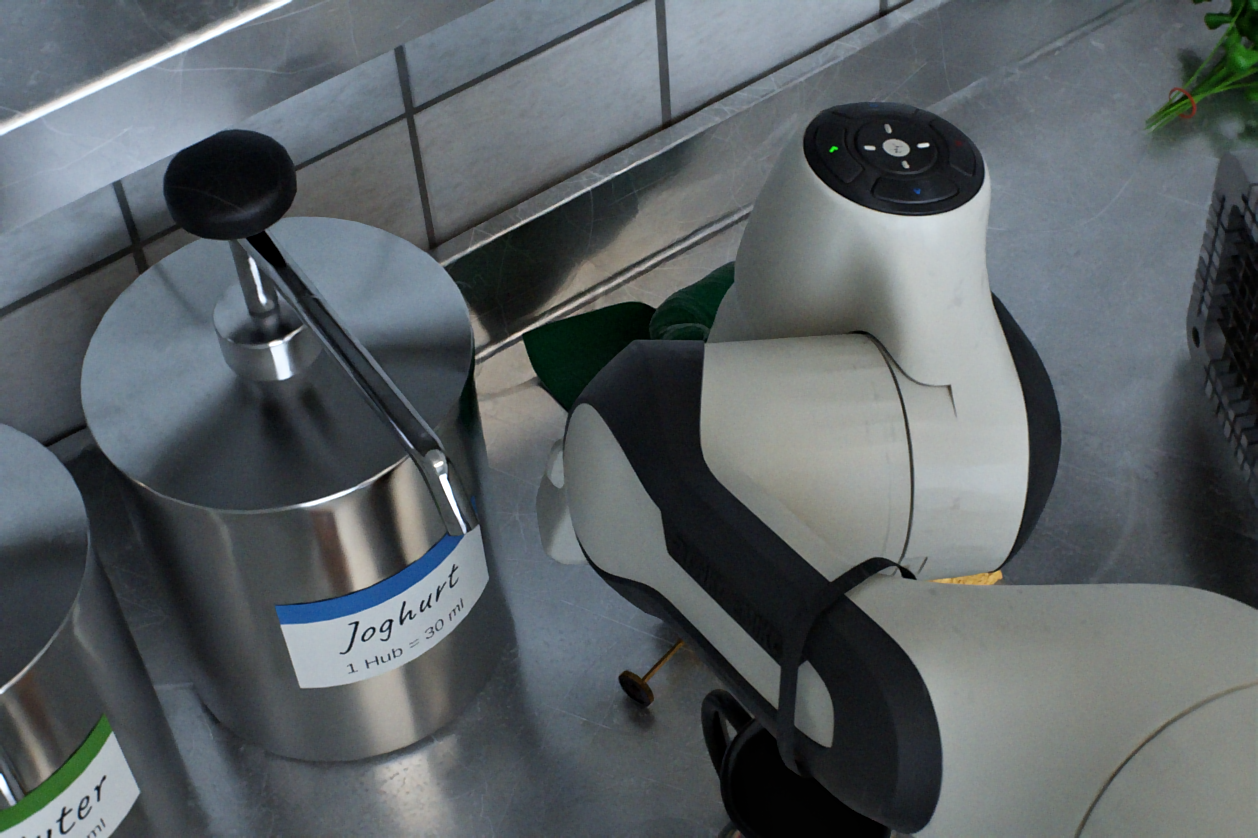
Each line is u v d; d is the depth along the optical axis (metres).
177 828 0.998
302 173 1.058
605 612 1.078
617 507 0.761
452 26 1.053
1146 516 1.096
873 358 0.788
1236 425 1.106
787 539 0.689
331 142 1.056
